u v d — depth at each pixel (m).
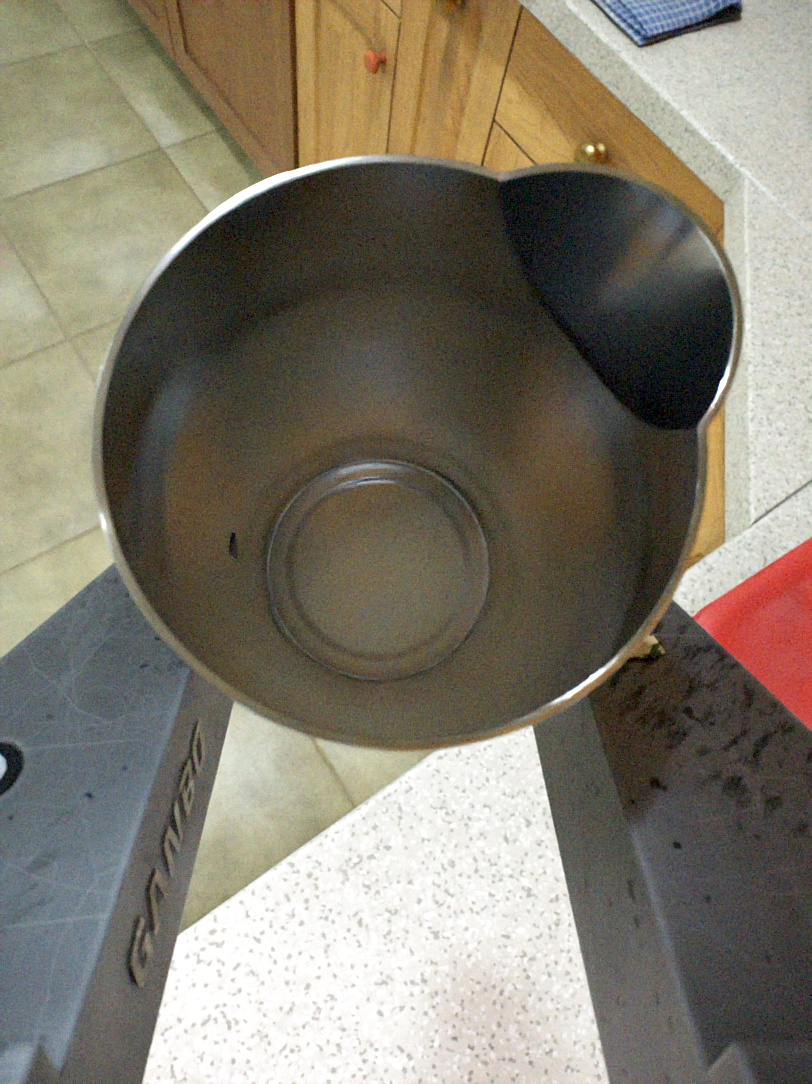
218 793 1.223
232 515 0.107
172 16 1.642
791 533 0.498
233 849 1.192
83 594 0.095
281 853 1.199
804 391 0.551
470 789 0.403
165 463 0.071
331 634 0.144
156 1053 0.337
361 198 0.063
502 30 0.847
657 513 0.064
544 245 0.067
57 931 0.059
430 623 0.146
